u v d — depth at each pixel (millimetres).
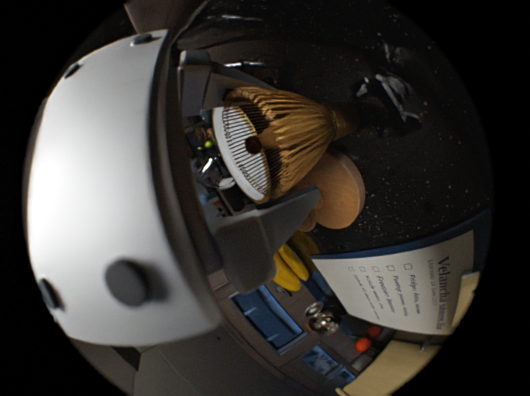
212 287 1509
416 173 51
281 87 118
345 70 57
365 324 164
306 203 50
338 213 122
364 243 126
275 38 72
